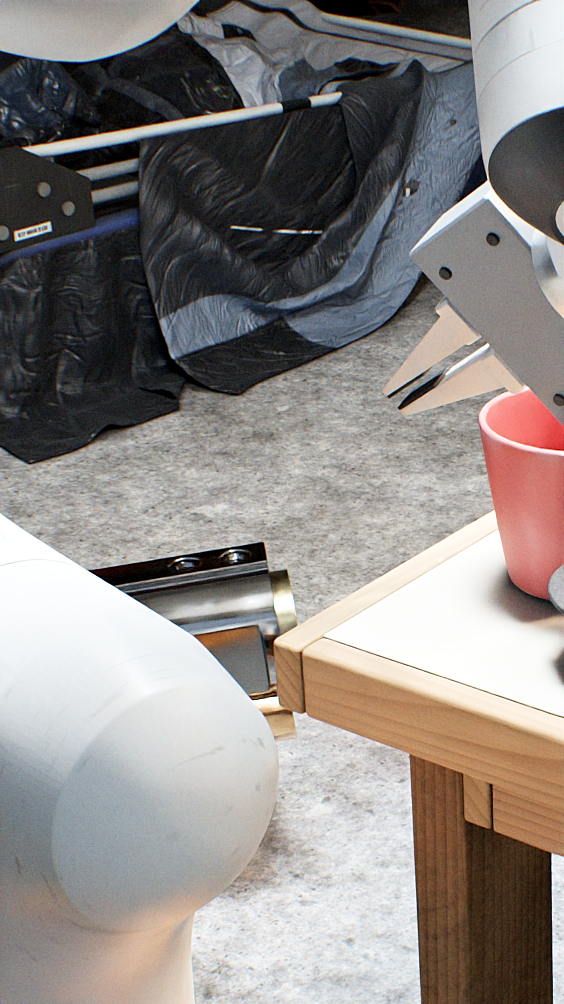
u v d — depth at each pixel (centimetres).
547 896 130.0
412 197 419.5
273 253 406.5
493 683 111.1
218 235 387.9
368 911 240.6
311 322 408.8
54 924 76.1
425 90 418.1
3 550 80.8
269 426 369.9
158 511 339.2
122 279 383.8
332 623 117.5
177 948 83.8
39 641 74.9
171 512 338.8
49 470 355.0
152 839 72.3
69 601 77.1
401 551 324.1
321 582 315.3
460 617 117.8
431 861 122.6
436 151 420.3
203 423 371.8
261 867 249.0
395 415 373.1
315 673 114.8
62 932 76.6
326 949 234.4
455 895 122.5
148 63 424.9
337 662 113.7
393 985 228.4
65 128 410.6
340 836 254.4
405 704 111.6
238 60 423.5
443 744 111.0
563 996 226.0
